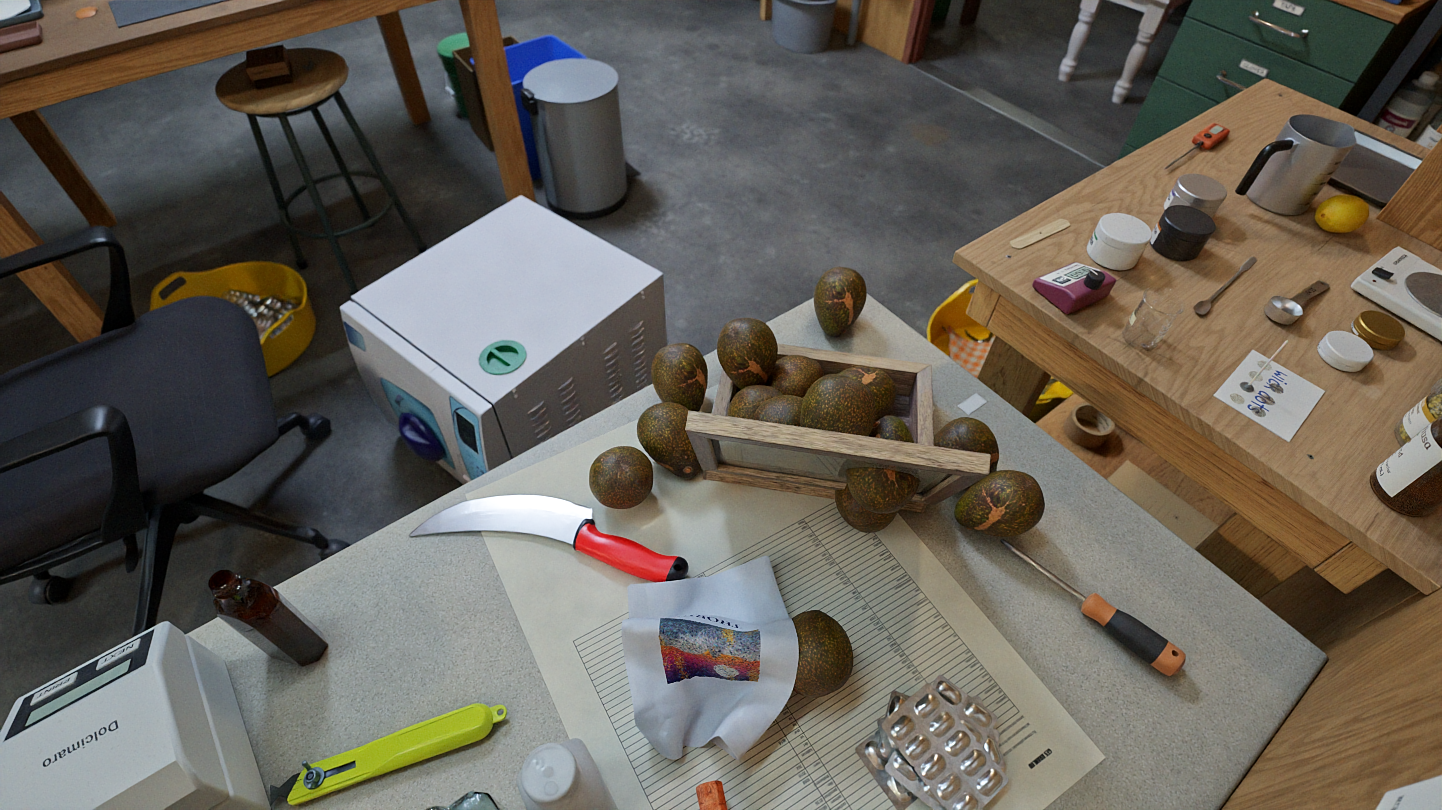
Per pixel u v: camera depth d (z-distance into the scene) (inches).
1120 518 32.68
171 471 47.07
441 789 25.00
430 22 136.64
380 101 116.27
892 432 27.36
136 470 44.75
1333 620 32.39
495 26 71.76
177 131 109.93
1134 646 28.00
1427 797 15.35
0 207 55.74
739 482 33.39
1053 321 33.50
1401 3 61.60
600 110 85.45
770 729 26.54
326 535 64.57
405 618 29.06
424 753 25.25
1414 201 37.51
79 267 88.41
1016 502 29.67
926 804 24.95
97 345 54.17
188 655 24.60
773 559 31.10
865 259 91.41
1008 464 34.58
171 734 20.87
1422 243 37.93
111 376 51.36
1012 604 29.90
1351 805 17.90
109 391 50.44
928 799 24.60
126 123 111.56
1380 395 30.55
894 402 34.65
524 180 85.54
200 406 50.38
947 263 91.21
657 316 65.49
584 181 91.38
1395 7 60.87
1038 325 35.80
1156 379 30.93
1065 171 105.88
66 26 55.29
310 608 29.24
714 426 24.58
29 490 45.83
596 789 21.76
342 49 128.82
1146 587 30.46
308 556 63.17
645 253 91.44
